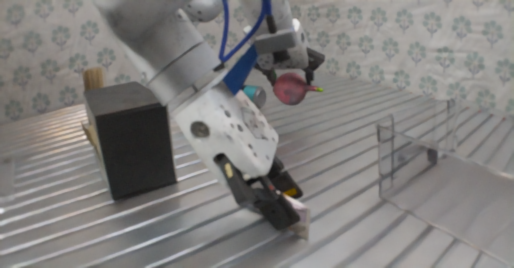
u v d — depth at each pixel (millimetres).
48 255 324
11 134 725
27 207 415
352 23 1108
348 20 1117
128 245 358
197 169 543
